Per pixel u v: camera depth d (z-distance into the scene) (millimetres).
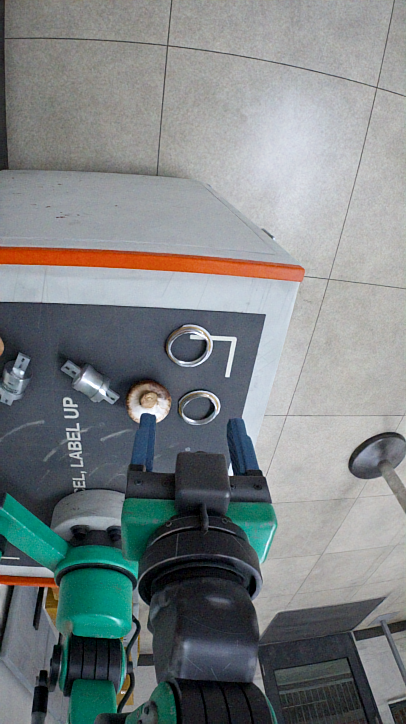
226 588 141
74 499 486
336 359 1411
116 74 841
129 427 441
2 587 984
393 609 3198
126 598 419
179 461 186
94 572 420
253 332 385
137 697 2785
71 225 391
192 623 125
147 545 172
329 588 2633
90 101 872
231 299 365
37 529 410
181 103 897
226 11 774
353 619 3172
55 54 796
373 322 1332
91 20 761
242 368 409
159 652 134
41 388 399
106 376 398
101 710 302
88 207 488
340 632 3362
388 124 952
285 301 371
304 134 962
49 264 314
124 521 172
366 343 1382
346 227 1125
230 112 919
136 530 173
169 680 116
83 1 733
